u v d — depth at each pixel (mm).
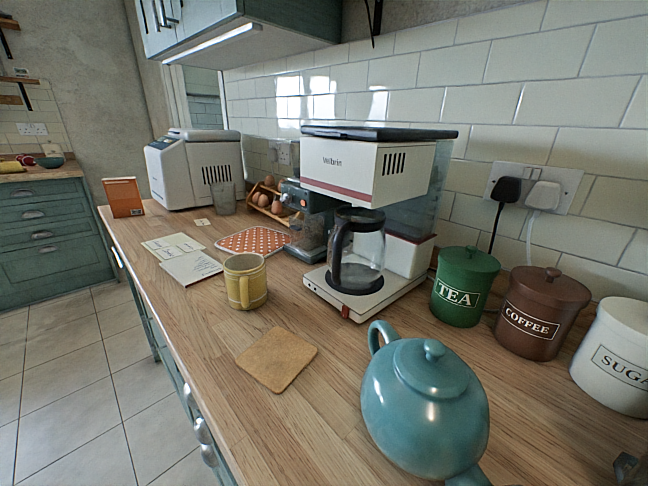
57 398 1264
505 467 299
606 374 362
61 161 1792
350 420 341
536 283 420
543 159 499
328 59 795
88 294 1997
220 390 372
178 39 793
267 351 430
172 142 989
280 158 1090
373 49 684
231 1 557
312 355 426
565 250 511
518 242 564
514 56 490
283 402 360
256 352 428
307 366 414
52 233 1795
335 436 323
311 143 455
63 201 1777
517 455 311
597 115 435
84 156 2196
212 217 1018
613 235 459
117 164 2361
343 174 417
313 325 497
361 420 341
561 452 315
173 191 1019
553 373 417
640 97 399
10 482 973
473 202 608
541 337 416
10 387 1306
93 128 2180
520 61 486
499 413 356
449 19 547
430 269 699
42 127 1974
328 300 542
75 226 1865
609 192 449
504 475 292
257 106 1126
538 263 548
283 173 1118
